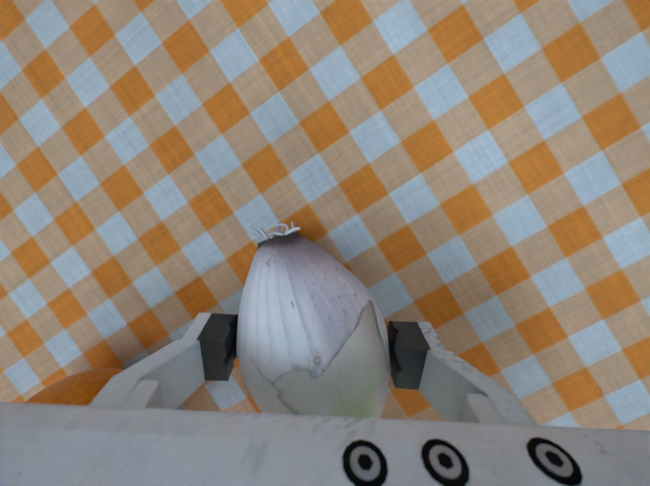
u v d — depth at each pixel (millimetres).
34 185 143
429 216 126
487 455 54
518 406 73
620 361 125
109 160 137
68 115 137
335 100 124
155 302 144
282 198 131
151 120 133
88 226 142
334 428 58
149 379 79
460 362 87
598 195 118
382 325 99
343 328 86
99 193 140
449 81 119
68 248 145
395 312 132
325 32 121
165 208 137
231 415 61
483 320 129
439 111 120
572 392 129
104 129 136
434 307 130
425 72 119
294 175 129
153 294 143
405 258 129
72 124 137
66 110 136
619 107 114
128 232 141
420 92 120
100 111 135
